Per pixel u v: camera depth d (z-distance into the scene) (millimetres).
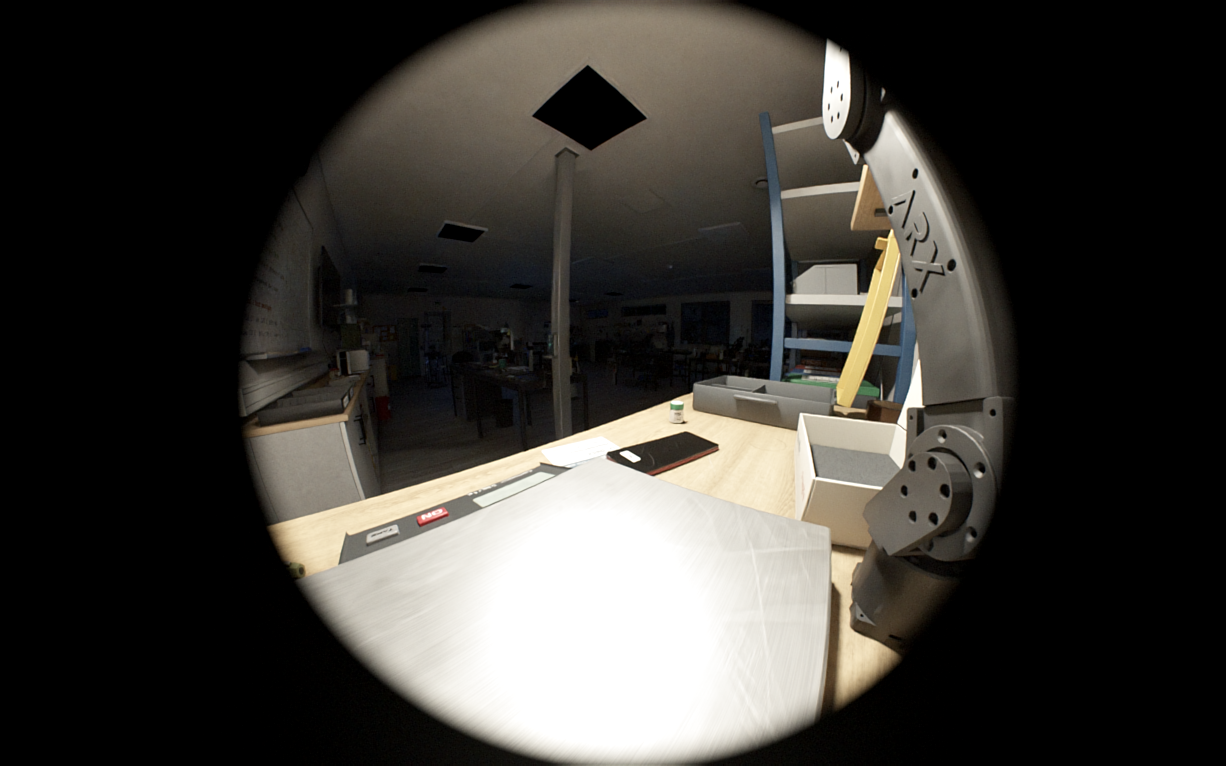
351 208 1686
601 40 726
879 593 85
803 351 2186
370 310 5538
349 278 3130
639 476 214
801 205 680
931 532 60
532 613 86
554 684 57
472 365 2840
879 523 95
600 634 79
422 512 168
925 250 81
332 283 1673
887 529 88
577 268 5346
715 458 342
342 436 698
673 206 2595
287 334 849
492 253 3956
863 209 388
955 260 64
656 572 114
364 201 1659
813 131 564
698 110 1191
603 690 57
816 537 124
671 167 1865
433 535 122
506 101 1053
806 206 679
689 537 139
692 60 827
